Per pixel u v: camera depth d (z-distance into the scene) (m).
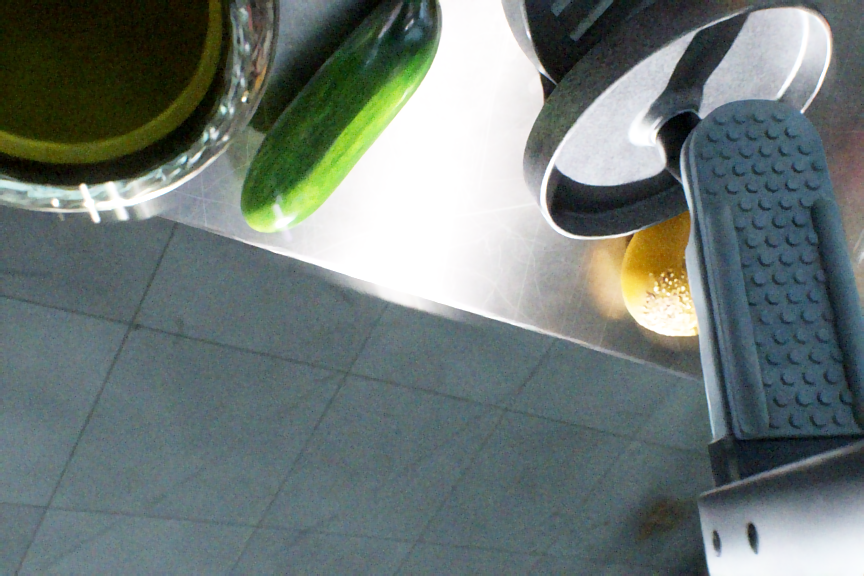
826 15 0.356
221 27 0.165
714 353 0.170
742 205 0.176
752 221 0.175
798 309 0.169
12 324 1.225
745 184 0.178
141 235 1.218
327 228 0.325
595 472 1.972
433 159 0.325
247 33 0.150
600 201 0.356
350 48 0.269
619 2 0.312
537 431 1.807
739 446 0.163
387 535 1.822
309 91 0.272
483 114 0.322
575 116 0.279
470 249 0.357
